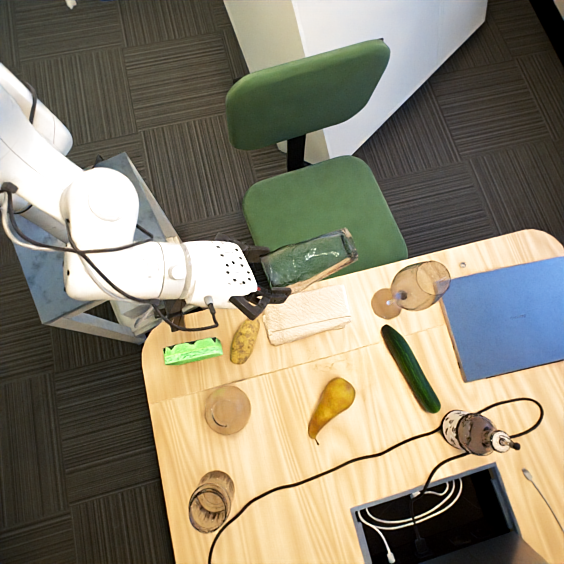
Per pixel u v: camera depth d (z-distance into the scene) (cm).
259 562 66.2
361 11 119.0
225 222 160.6
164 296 46.3
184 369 73.8
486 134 177.6
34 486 132.7
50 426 137.7
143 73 177.3
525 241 83.9
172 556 129.3
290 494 69.2
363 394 74.2
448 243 162.9
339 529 68.1
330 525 68.2
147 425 139.4
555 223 167.7
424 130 176.5
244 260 54.5
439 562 66.9
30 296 149.1
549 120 181.2
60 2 185.3
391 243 113.9
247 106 84.5
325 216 114.5
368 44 81.4
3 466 133.8
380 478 70.5
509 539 68.2
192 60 180.4
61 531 129.6
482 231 165.1
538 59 190.1
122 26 183.5
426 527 80.9
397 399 74.2
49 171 44.1
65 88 173.4
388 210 117.3
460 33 164.8
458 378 75.8
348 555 67.1
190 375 73.6
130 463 135.9
